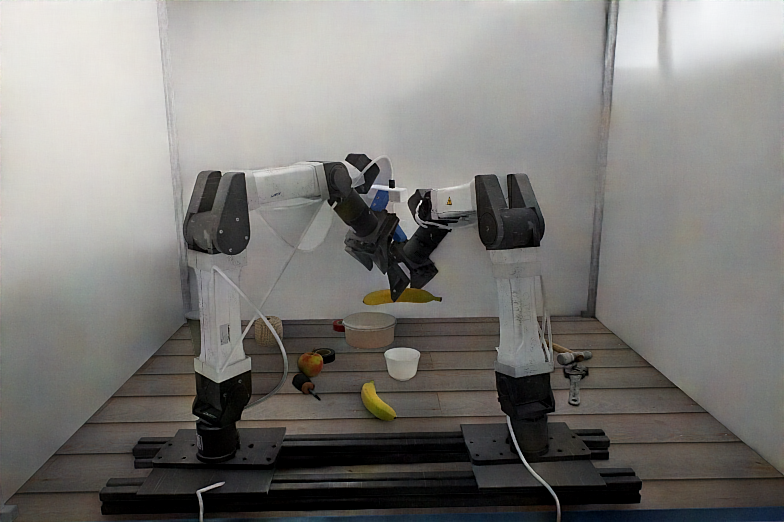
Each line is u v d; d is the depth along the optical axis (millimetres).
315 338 1651
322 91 1670
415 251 1249
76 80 1156
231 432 939
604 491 910
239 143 1696
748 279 1070
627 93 1571
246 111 1676
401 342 1616
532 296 945
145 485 887
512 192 983
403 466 1016
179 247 1738
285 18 1624
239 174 867
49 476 992
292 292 1799
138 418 1192
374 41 1644
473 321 1792
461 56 1659
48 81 1057
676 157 1320
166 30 1608
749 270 1067
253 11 1618
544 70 1673
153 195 1552
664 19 1367
